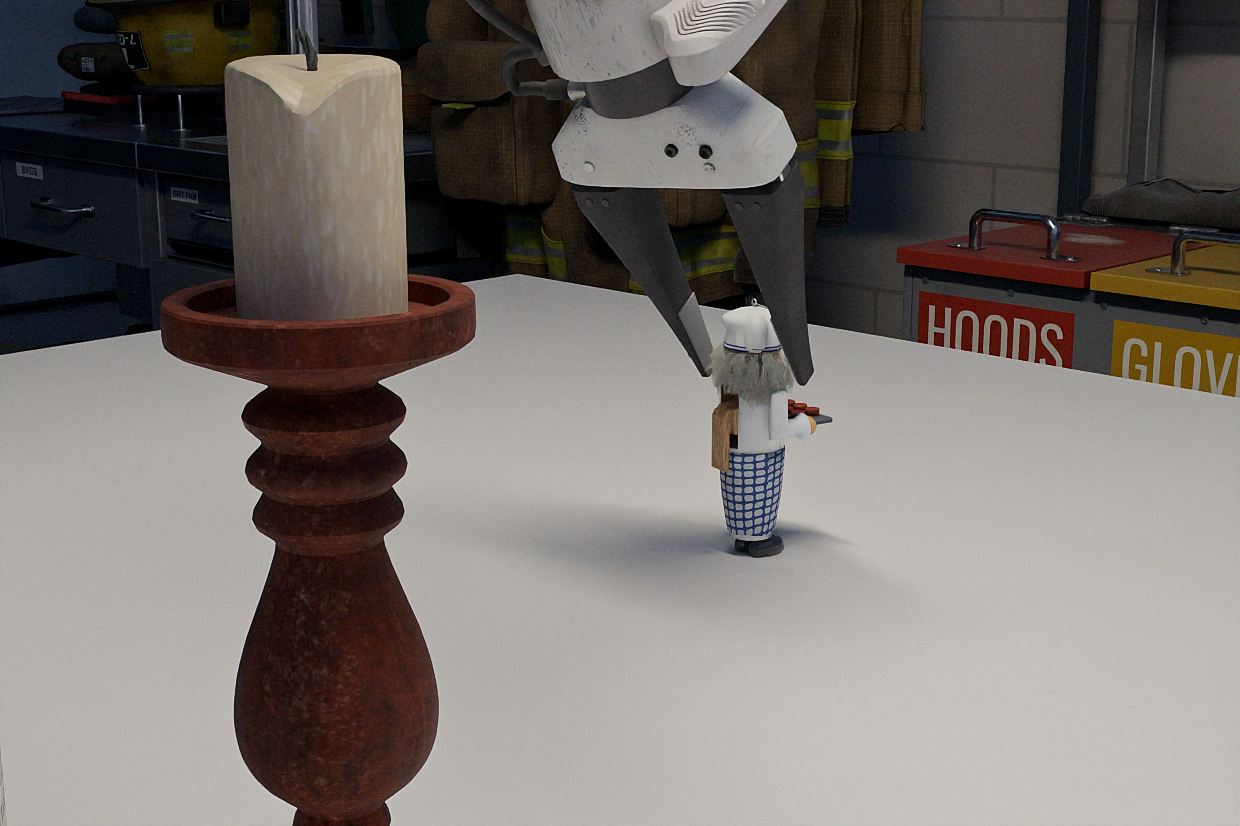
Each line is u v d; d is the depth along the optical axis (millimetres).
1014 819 660
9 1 5661
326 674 416
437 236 2609
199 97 2884
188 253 2734
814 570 934
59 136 2826
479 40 2379
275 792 428
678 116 815
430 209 2592
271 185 393
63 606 885
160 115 3148
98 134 2789
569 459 1146
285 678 418
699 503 1051
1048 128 2502
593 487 1084
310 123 386
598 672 799
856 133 2408
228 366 388
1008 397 1307
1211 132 2332
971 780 692
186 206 2665
